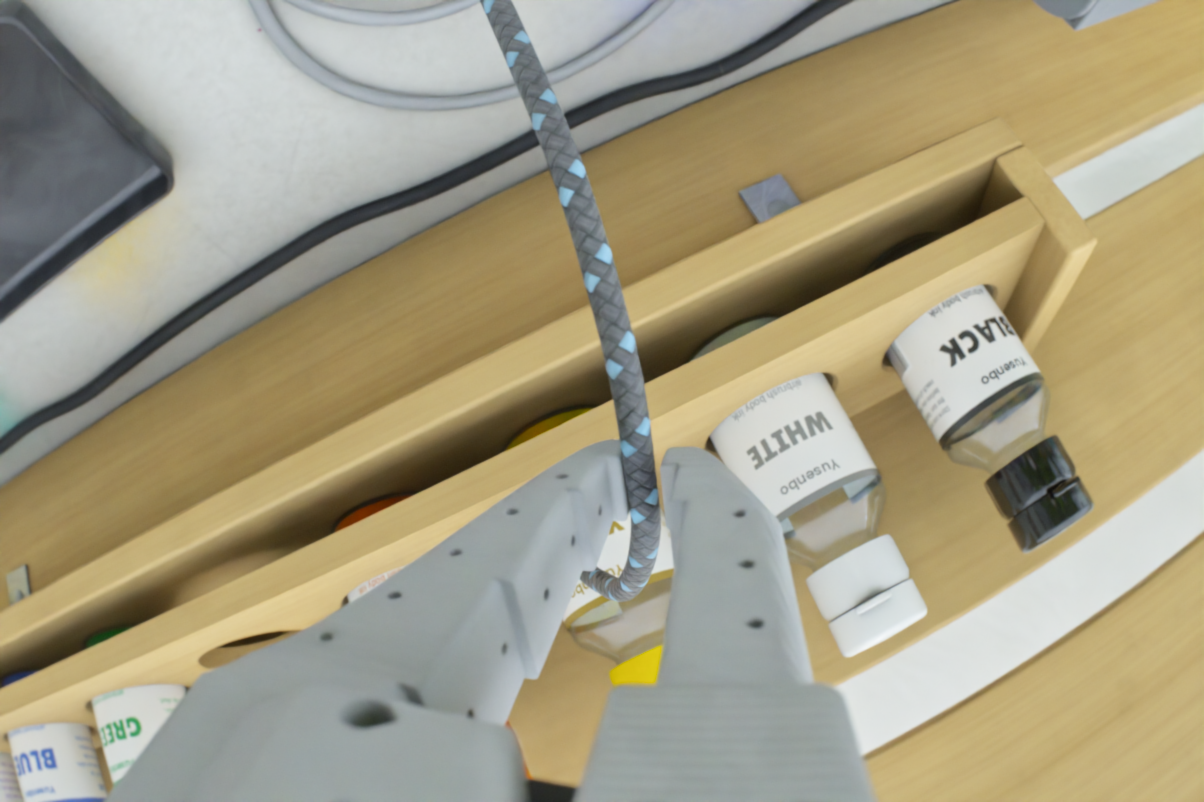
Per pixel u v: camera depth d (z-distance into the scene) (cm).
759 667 7.3
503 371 20.7
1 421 30.0
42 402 30.5
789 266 21.0
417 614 8.5
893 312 20.0
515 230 31.8
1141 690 20.6
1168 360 24.4
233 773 5.3
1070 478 19.5
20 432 30.4
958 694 40.6
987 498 24.3
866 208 20.4
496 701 9.0
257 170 26.4
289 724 5.5
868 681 42.1
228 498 21.0
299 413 30.7
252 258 30.0
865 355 21.8
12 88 18.3
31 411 30.6
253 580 19.9
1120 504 23.1
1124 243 26.4
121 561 21.0
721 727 5.4
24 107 19.0
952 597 23.4
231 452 30.7
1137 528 41.2
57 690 19.8
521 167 32.3
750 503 9.9
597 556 11.3
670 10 27.9
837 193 20.7
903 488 25.1
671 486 10.6
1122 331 25.2
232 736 6.2
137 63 20.4
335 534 19.9
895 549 20.3
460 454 22.6
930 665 41.6
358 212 29.9
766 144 31.0
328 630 8.3
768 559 8.8
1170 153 49.9
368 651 7.9
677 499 10.2
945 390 20.9
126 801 5.5
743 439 21.3
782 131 31.1
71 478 32.2
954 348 20.7
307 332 32.1
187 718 6.5
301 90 24.4
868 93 31.1
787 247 20.4
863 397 25.1
